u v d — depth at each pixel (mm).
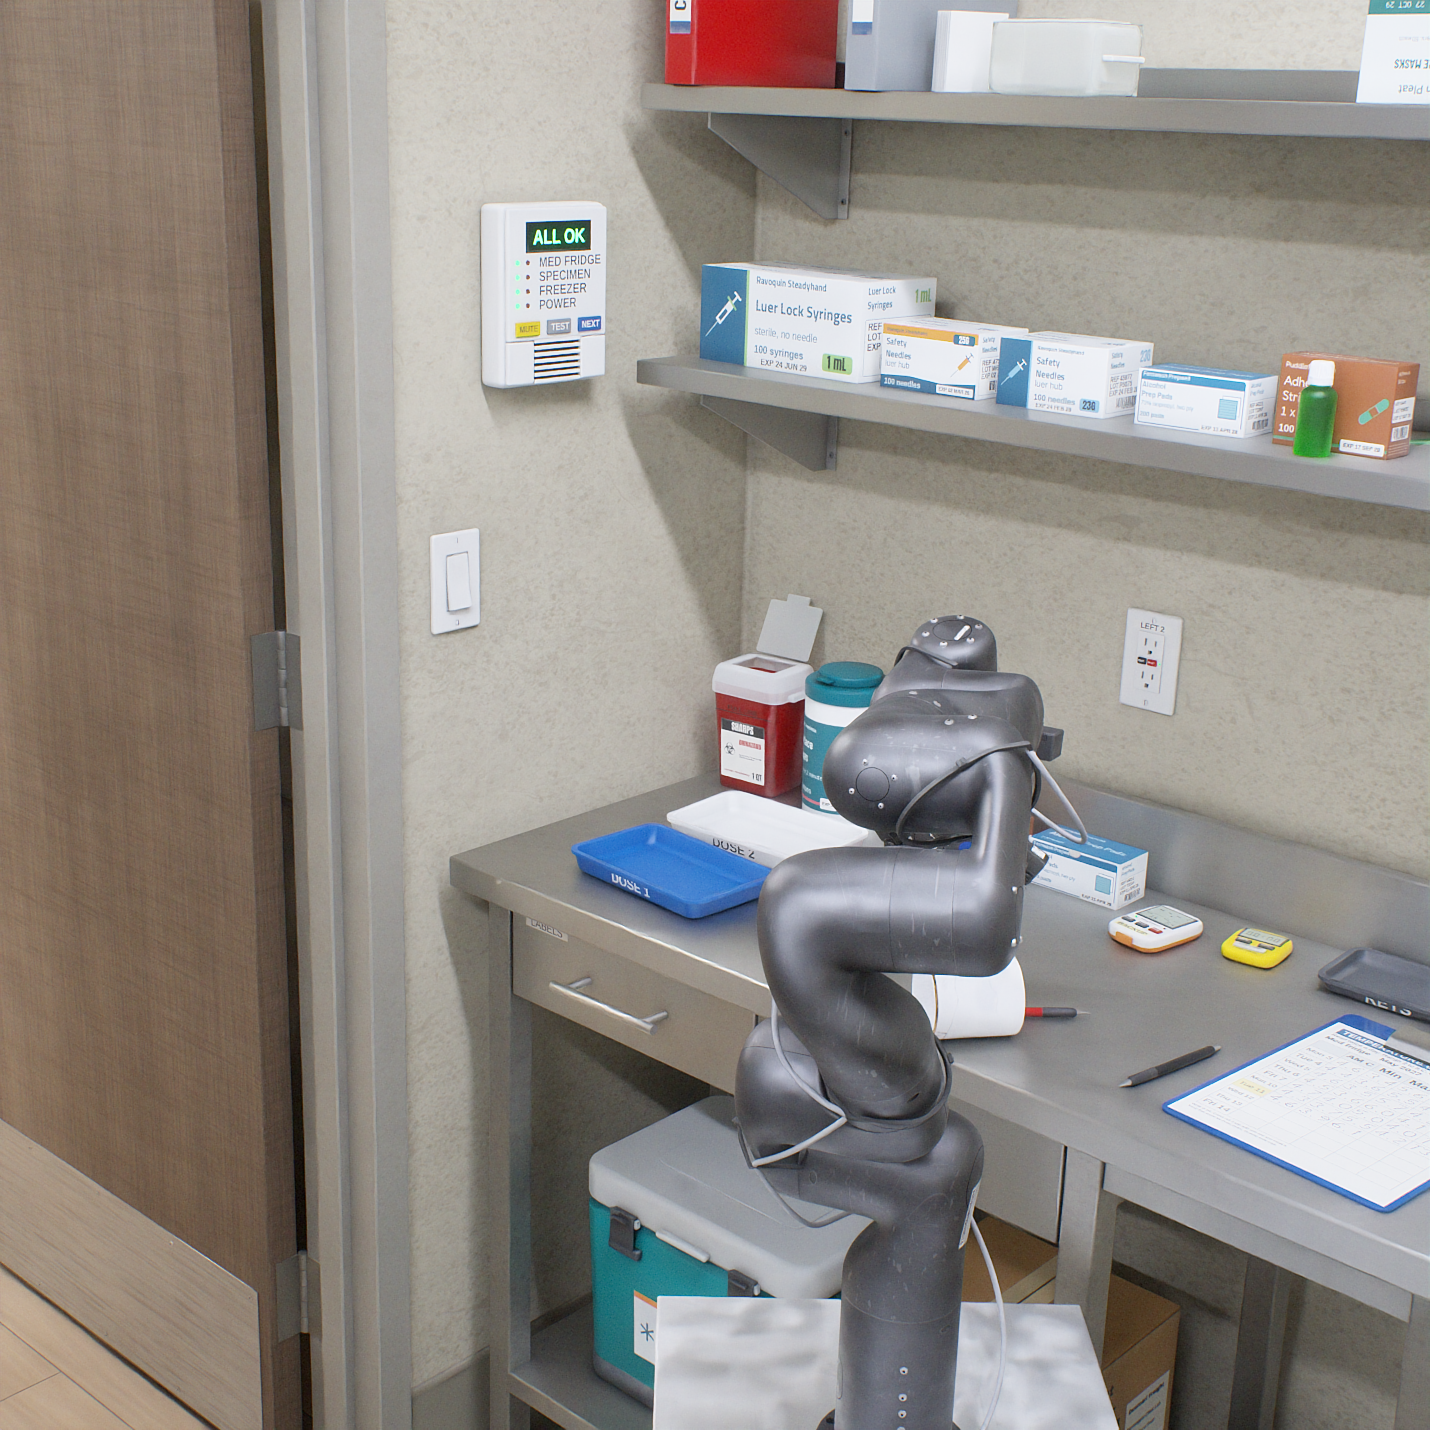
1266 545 2183
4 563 2637
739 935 2175
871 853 1354
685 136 2440
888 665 2573
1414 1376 1683
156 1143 2680
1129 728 2348
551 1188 2698
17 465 2562
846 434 2542
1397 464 1843
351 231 2100
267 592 2310
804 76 2375
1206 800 2298
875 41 2056
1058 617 2383
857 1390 1596
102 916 2654
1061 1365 1775
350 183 2086
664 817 2518
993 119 1992
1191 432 1988
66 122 2325
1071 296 2283
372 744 2275
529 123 2257
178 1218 2680
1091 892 2291
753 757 2587
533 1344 2621
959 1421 1696
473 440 2300
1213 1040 1969
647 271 2444
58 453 2489
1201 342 2186
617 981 2269
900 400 2141
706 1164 2476
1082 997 2053
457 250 2221
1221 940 2203
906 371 2207
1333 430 1891
